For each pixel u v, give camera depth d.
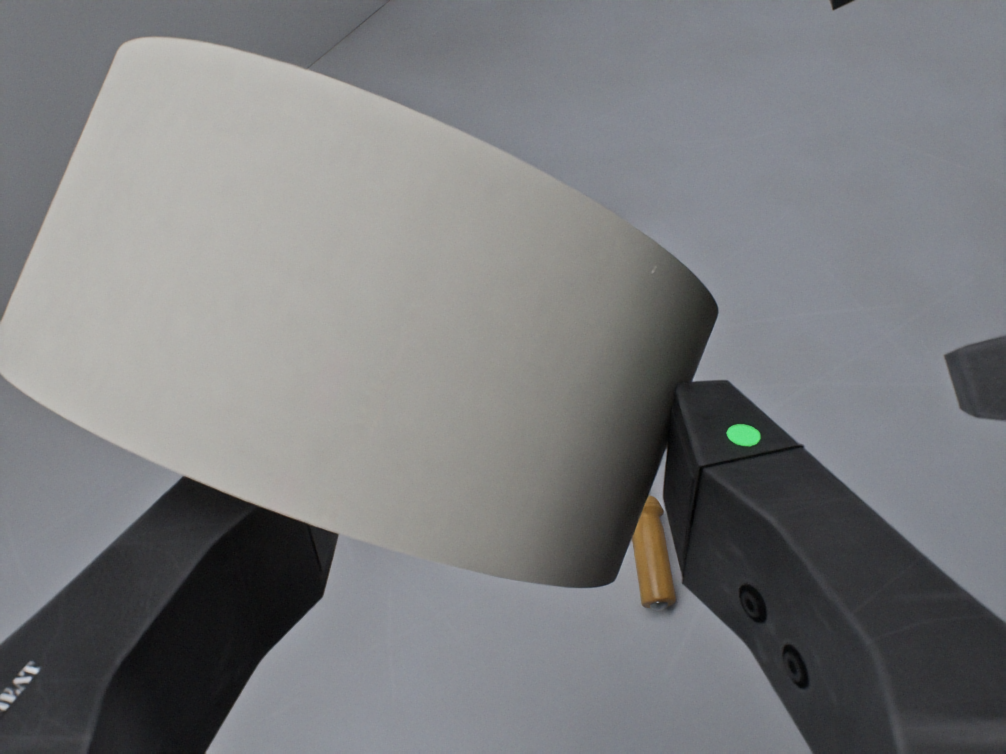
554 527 0.101
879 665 0.076
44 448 0.591
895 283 0.583
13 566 0.538
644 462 0.116
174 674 0.090
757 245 0.619
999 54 0.711
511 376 0.093
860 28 0.756
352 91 0.088
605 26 0.807
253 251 0.087
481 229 0.089
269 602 0.107
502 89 0.769
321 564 0.116
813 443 0.519
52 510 0.560
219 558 0.096
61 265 0.097
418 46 0.826
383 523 0.088
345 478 0.087
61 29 0.603
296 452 0.086
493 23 0.833
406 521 0.089
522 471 0.096
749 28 0.776
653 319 0.105
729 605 0.107
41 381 0.093
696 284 0.111
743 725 0.430
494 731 0.443
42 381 0.093
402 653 0.474
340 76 0.813
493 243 0.090
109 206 0.095
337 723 0.456
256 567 0.102
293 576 0.110
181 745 0.092
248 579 0.102
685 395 0.115
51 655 0.082
